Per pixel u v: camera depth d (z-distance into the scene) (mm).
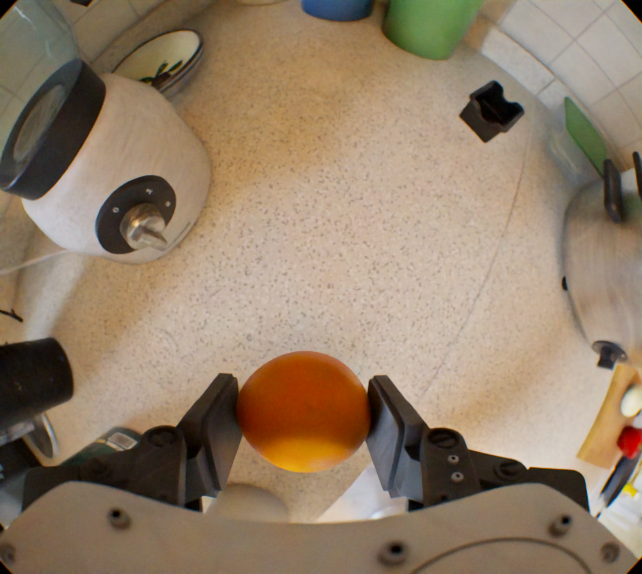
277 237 248
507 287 255
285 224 248
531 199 258
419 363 250
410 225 252
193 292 245
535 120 262
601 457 240
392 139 253
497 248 259
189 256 245
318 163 250
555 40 132
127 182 132
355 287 250
